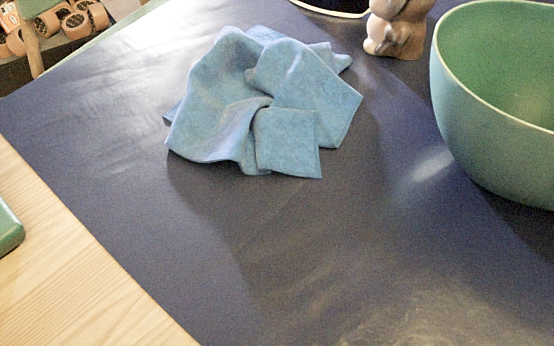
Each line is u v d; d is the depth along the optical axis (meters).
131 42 0.655
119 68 0.611
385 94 0.520
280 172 0.446
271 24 0.653
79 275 0.394
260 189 0.442
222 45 0.540
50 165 0.494
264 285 0.367
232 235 0.407
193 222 0.422
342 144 0.472
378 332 0.323
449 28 0.436
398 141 0.465
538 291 0.341
